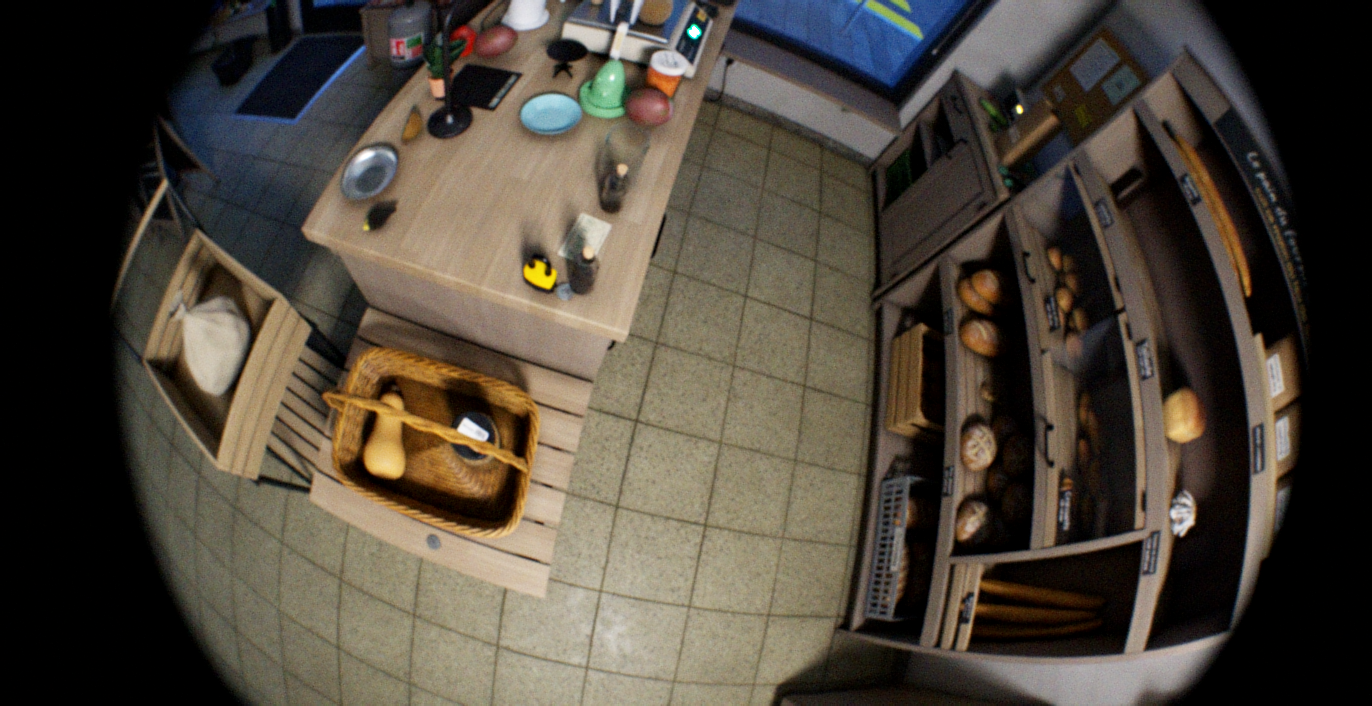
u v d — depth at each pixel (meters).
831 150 2.479
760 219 2.099
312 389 1.122
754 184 2.170
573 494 1.440
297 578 0.925
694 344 1.773
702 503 1.568
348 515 0.694
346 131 1.558
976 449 1.301
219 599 0.637
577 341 0.813
